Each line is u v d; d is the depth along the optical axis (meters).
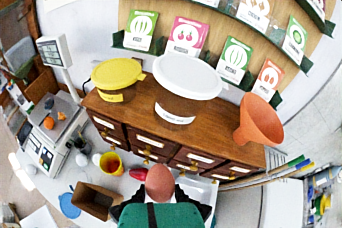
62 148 0.371
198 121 0.298
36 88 0.409
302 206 0.437
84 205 0.250
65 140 0.385
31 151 0.302
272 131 0.225
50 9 0.172
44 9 0.157
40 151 0.319
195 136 0.271
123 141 0.357
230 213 0.782
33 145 0.310
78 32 0.295
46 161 0.311
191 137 0.268
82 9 0.215
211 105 0.344
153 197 0.179
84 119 0.494
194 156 0.282
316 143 0.316
